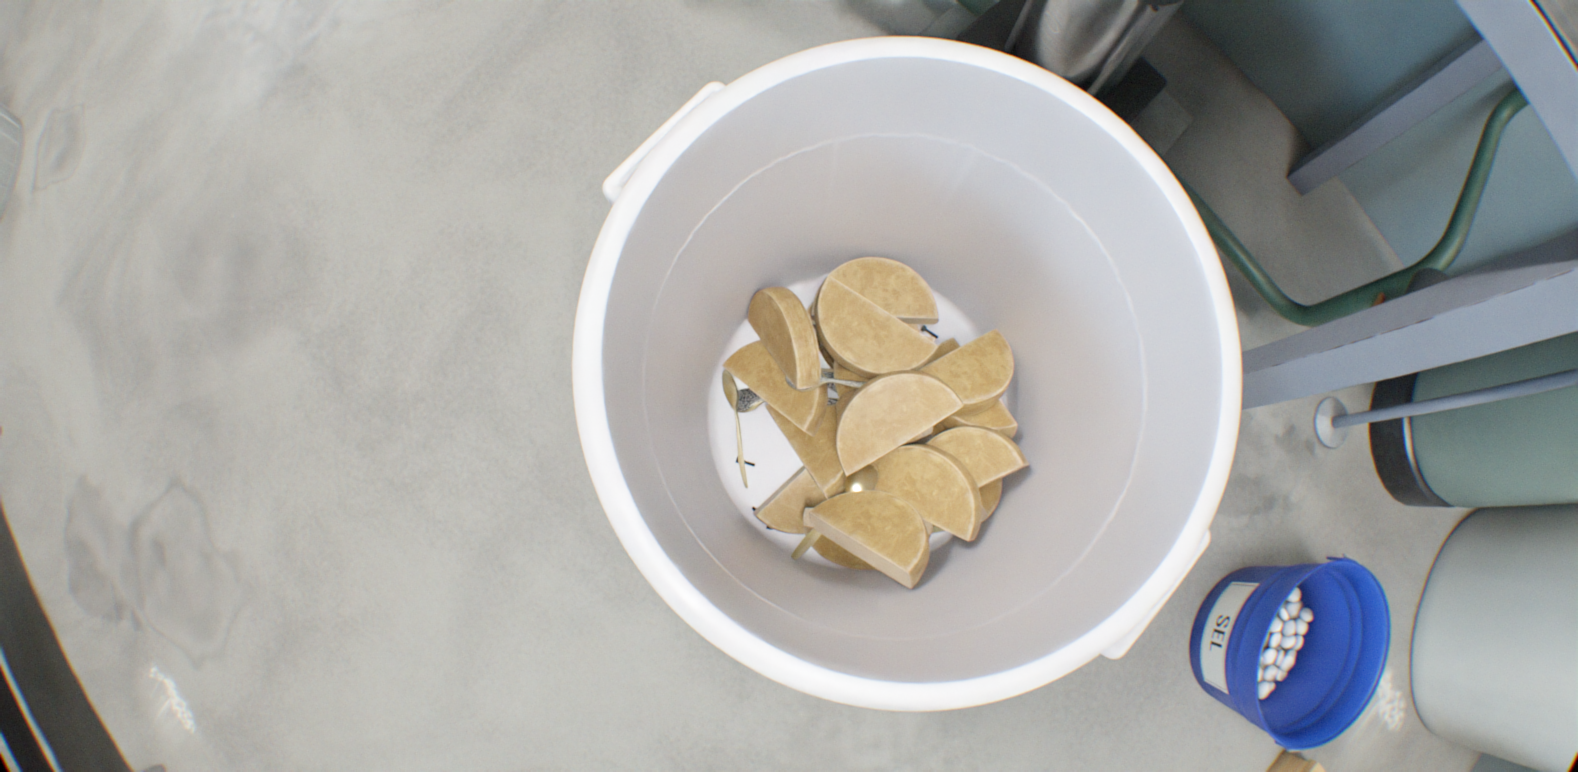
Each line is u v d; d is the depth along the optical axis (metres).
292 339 0.934
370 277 0.947
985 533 0.799
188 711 0.849
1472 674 0.712
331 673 0.869
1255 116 0.998
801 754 0.868
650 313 0.565
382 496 0.906
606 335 0.463
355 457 0.913
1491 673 0.669
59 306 0.939
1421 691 0.835
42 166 0.982
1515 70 0.203
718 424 0.910
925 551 0.724
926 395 0.772
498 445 0.918
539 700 0.873
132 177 0.973
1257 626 0.727
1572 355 0.511
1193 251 0.471
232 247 0.953
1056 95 0.482
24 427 0.905
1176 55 1.009
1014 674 0.429
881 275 0.849
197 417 0.916
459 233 0.956
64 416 0.910
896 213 0.753
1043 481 0.740
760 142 0.543
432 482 0.910
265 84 0.994
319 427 0.917
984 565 0.704
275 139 0.979
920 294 0.842
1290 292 0.958
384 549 0.896
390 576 0.892
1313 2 0.786
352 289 0.945
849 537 0.755
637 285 0.513
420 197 0.963
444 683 0.873
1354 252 0.970
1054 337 0.736
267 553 0.891
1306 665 0.830
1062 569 0.558
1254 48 0.951
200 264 0.950
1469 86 0.570
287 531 0.896
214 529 0.893
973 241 0.752
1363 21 0.732
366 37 1.003
